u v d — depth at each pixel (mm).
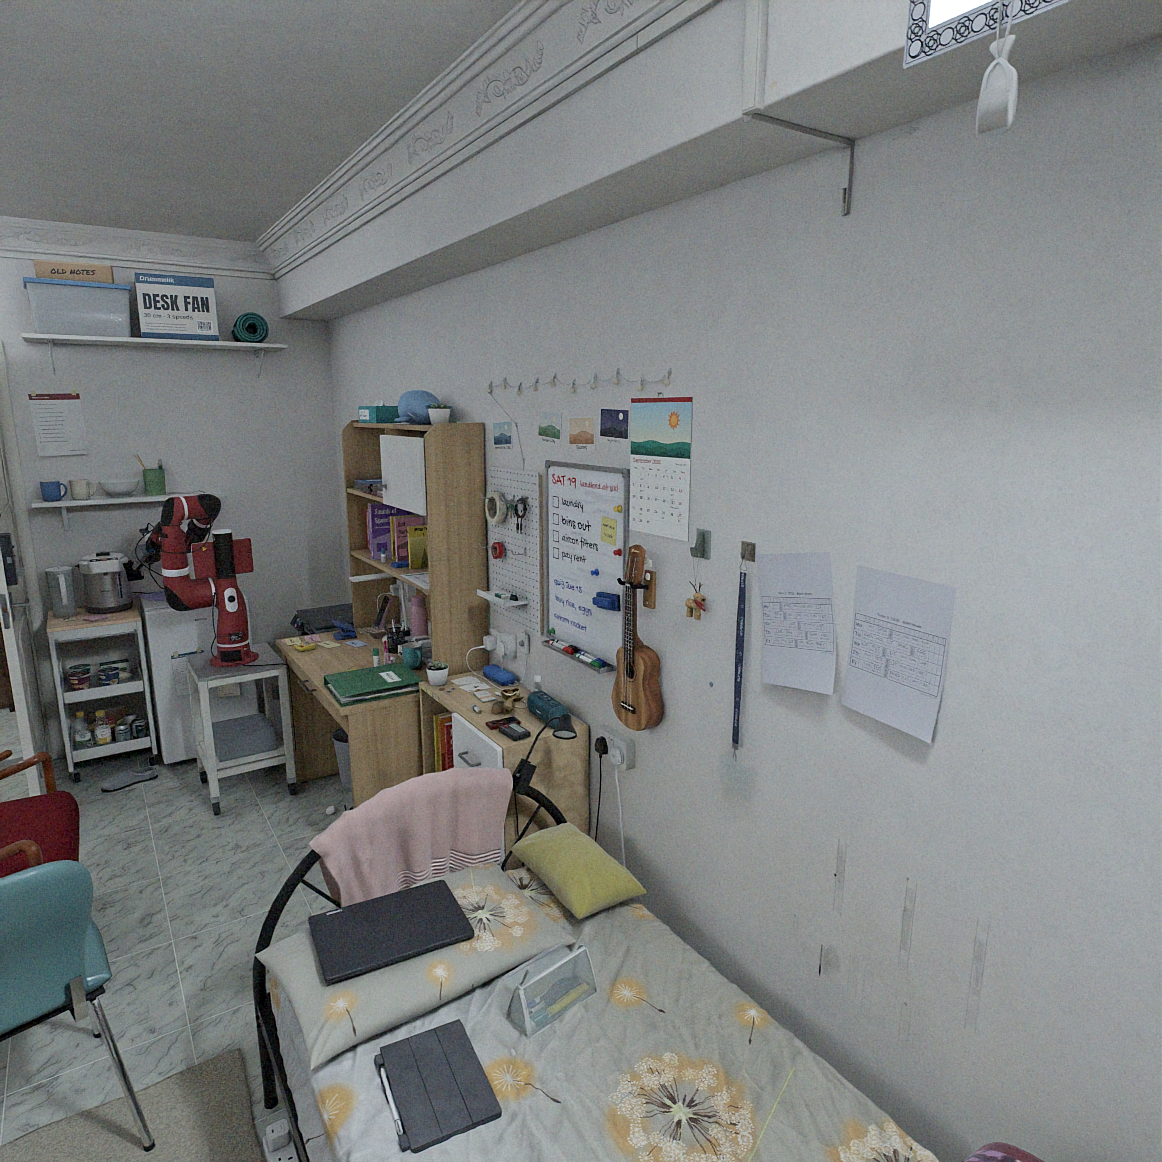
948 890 1463
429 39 1810
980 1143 1468
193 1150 1907
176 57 1902
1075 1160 1317
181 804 3587
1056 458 1213
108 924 2751
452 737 2856
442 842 2145
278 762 3601
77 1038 2253
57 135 2443
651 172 1640
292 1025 1710
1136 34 1037
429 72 1988
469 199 2209
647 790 2263
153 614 3745
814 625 1661
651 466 2065
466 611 2969
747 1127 1442
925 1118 1568
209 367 4117
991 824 1375
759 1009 1719
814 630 1662
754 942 1945
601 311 2180
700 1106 1483
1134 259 1095
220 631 3512
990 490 1307
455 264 2680
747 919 1957
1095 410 1159
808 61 1203
